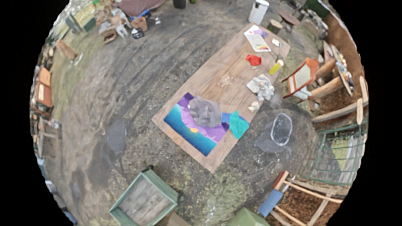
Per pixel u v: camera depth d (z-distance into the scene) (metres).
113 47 2.167
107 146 1.581
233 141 0.904
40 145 0.772
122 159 1.538
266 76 1.071
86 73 1.991
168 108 0.974
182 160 1.562
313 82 1.902
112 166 1.496
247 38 1.217
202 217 1.322
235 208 1.357
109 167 1.488
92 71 1.996
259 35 1.246
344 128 0.905
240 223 1.071
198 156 0.873
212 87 1.027
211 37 2.178
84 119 1.694
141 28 2.058
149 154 1.575
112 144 1.594
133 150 1.583
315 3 2.137
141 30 2.036
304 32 2.550
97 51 2.173
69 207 0.988
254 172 1.508
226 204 1.381
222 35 2.203
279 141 1.627
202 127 0.932
